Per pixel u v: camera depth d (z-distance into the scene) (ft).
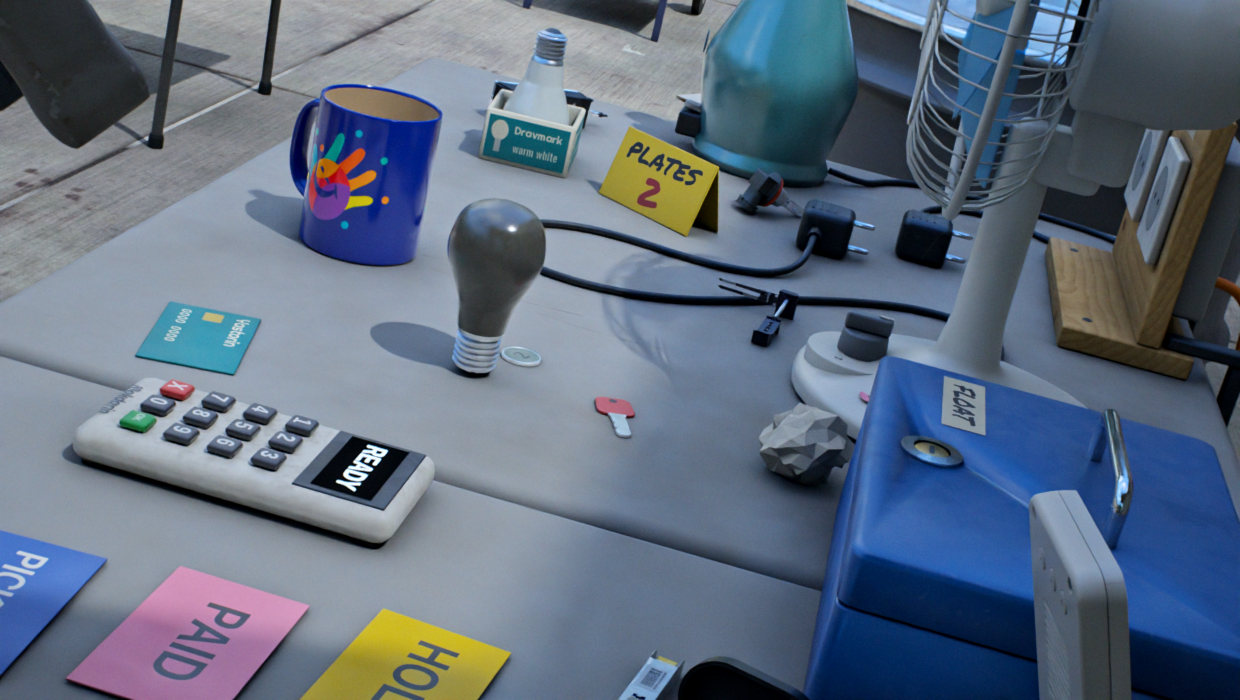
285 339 3.367
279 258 3.761
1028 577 2.375
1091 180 3.488
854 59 5.230
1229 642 2.326
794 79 5.078
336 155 3.757
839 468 3.376
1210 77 3.290
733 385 3.656
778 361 3.846
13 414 2.845
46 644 2.281
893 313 4.337
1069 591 1.976
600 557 2.832
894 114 6.253
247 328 3.363
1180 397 4.222
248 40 15.504
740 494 3.170
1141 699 2.333
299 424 2.851
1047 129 3.489
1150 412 4.073
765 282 4.342
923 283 4.628
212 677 2.280
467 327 3.346
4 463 2.692
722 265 4.343
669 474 3.182
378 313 3.594
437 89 5.401
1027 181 3.395
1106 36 3.286
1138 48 3.282
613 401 3.419
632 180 4.680
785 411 3.586
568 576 2.751
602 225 4.483
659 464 3.213
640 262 4.273
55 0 0.913
